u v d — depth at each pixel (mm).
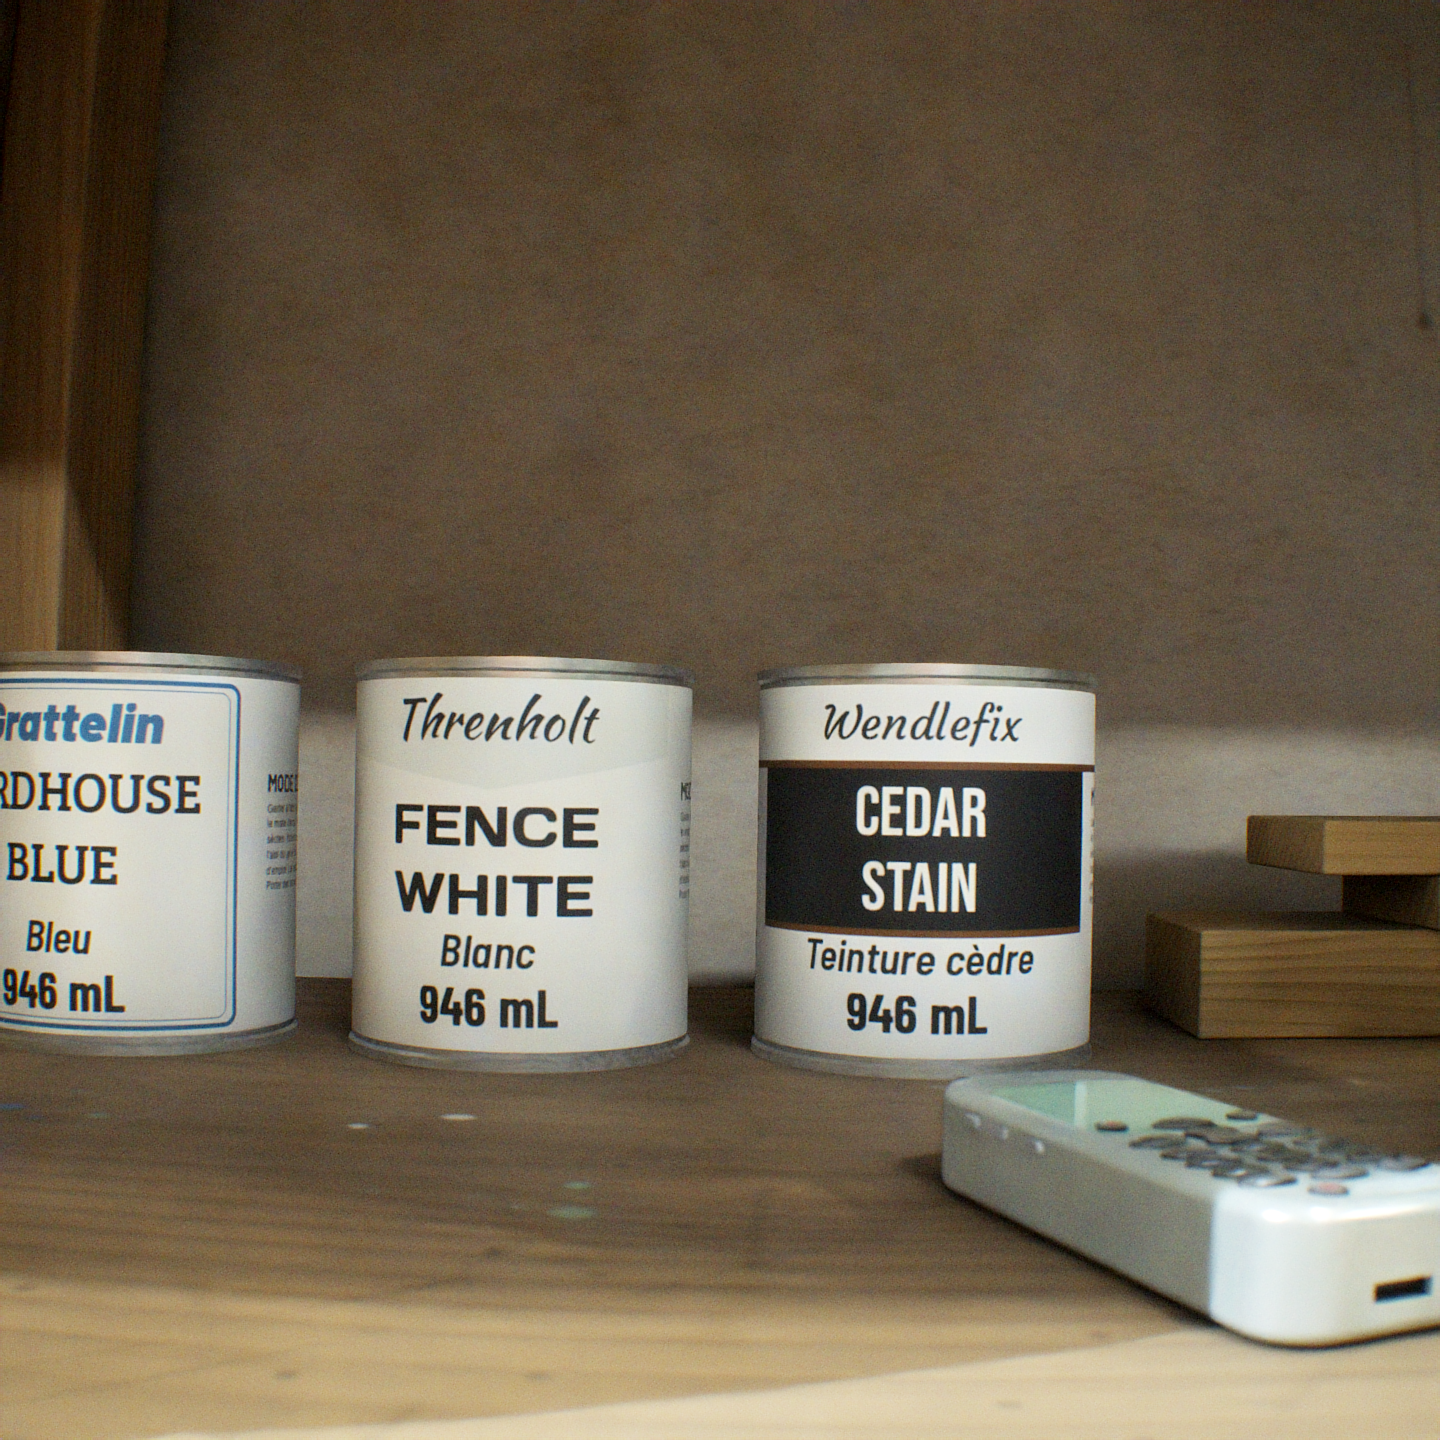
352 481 770
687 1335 266
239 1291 280
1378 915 626
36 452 653
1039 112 777
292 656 767
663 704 537
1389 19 779
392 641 767
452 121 777
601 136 776
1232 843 764
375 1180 365
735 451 771
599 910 517
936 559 769
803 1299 286
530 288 774
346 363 772
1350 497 770
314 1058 521
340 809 764
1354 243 775
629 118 777
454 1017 510
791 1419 229
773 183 776
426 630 768
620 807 522
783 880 537
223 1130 408
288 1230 321
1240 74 778
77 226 657
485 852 510
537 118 777
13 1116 412
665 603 768
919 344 773
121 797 512
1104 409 771
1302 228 775
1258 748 765
